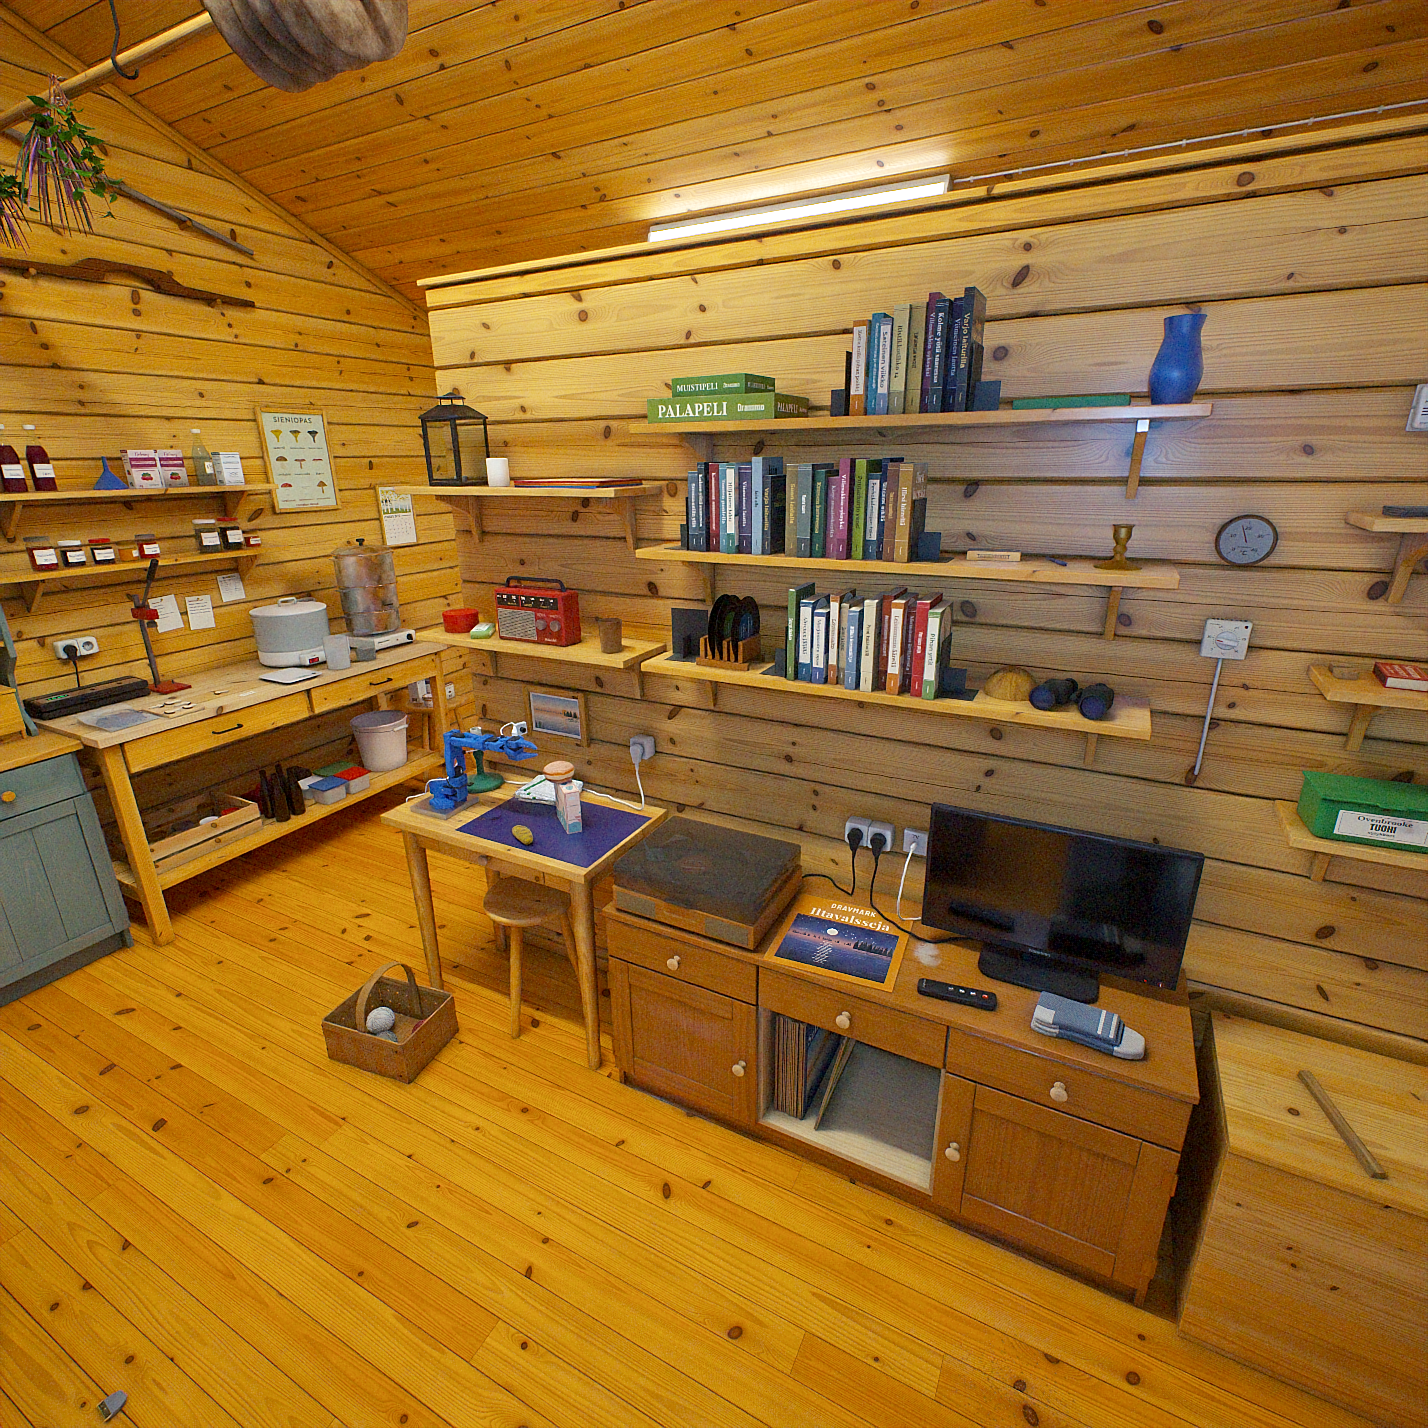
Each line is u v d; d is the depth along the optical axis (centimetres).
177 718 283.1
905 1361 155.6
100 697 295.3
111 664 313.3
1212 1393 149.6
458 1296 168.7
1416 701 129.9
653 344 196.7
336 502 391.5
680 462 202.9
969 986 173.1
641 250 189.7
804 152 263.2
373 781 381.8
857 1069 218.3
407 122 280.9
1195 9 194.3
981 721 185.2
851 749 203.9
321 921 307.2
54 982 273.1
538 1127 211.2
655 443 204.7
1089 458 158.4
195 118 297.4
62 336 284.3
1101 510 160.1
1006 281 156.1
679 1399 149.8
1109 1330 160.6
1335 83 207.6
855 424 156.4
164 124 302.5
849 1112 204.0
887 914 200.0
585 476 218.4
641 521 214.0
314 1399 151.0
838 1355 156.7
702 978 194.9
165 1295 169.8
